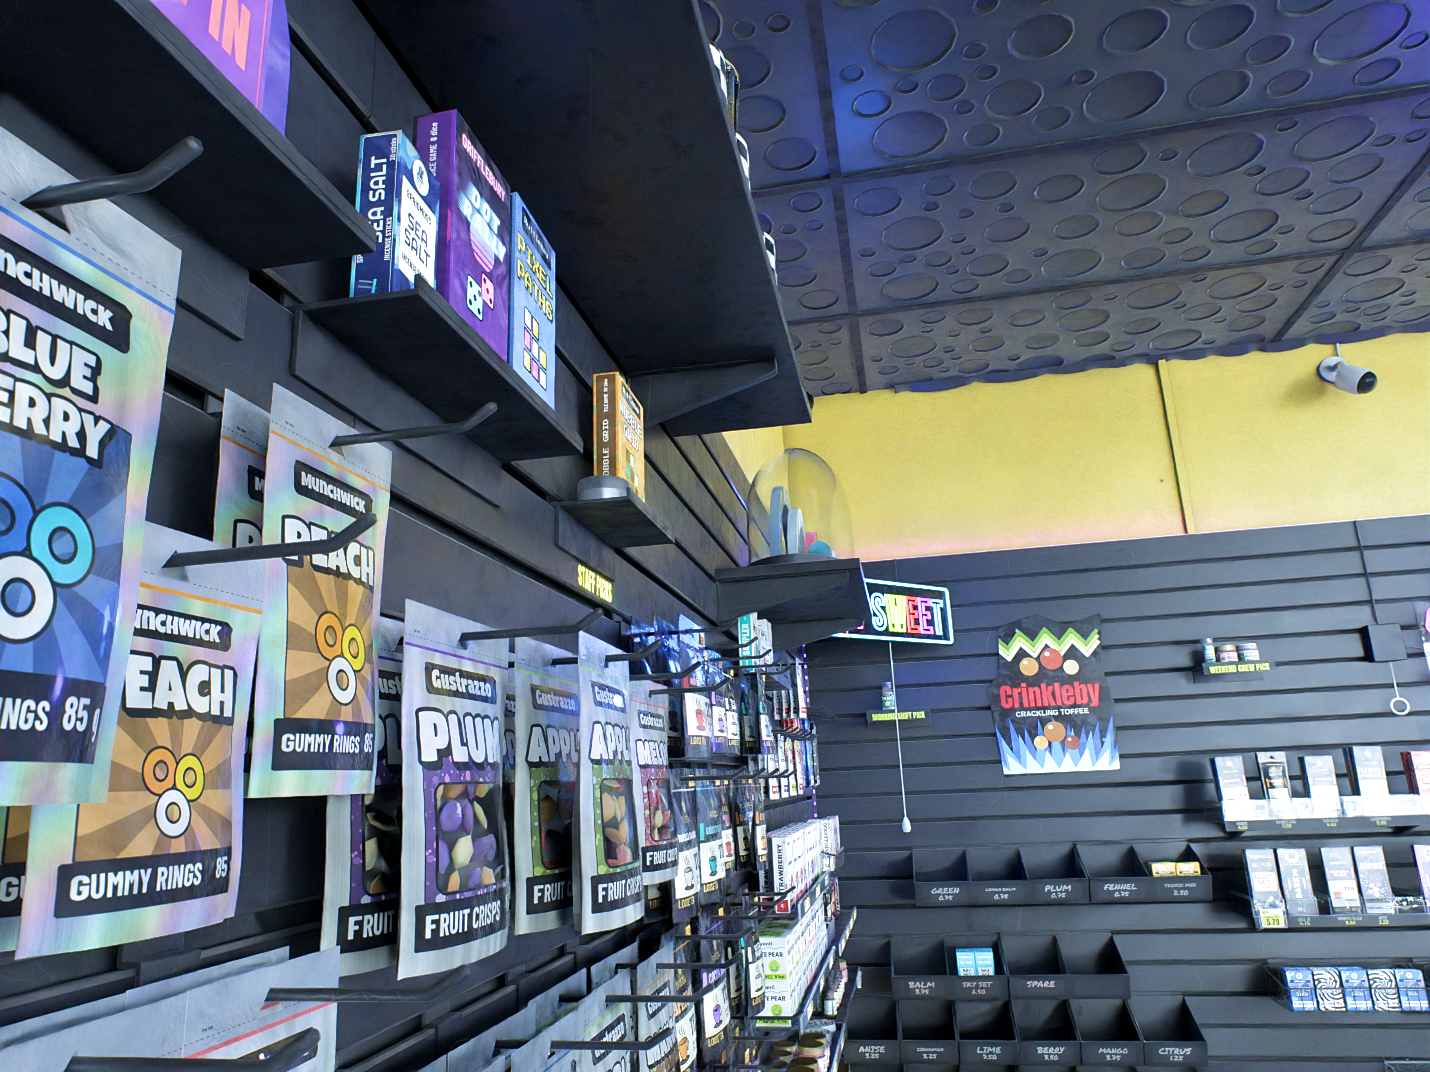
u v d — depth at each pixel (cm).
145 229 28.4
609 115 70.2
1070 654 274.7
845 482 302.7
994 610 282.3
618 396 94.2
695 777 98.2
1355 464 274.1
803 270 234.3
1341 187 209.2
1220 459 281.8
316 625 39.4
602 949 87.5
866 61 166.2
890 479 300.1
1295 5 158.5
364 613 43.3
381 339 53.0
